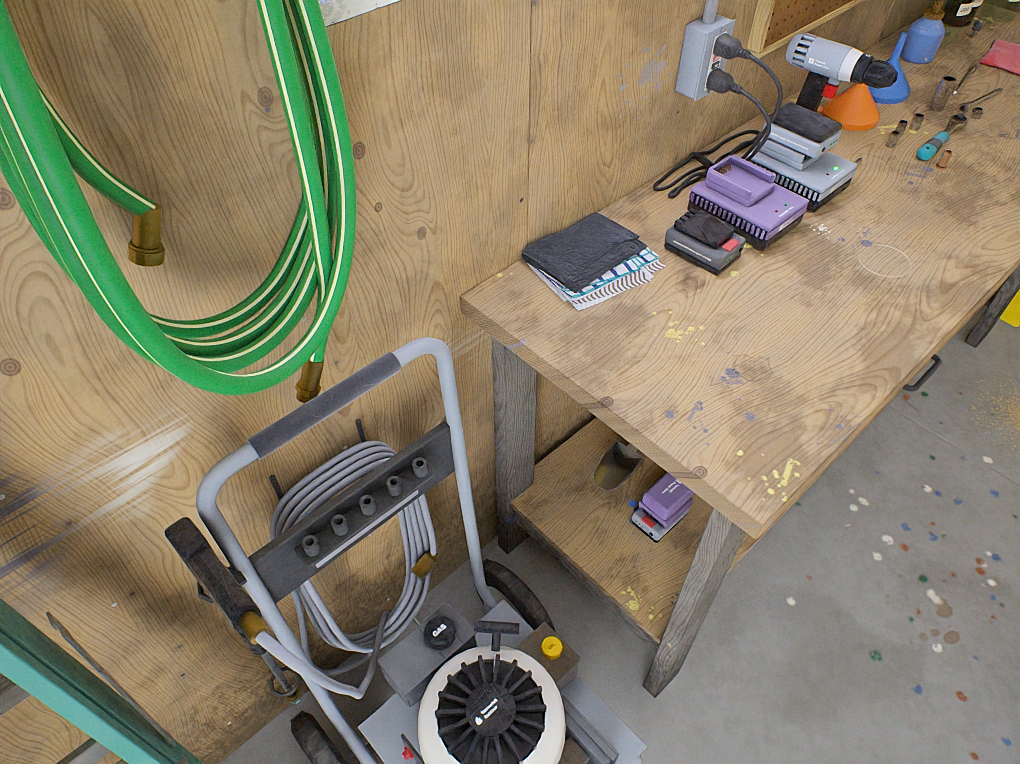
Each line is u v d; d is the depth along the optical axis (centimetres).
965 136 153.0
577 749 128.6
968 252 128.2
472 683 124.5
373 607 165.4
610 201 137.9
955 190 140.4
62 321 76.8
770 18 134.8
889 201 138.2
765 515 94.0
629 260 125.6
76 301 76.6
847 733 160.2
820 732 160.4
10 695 81.2
